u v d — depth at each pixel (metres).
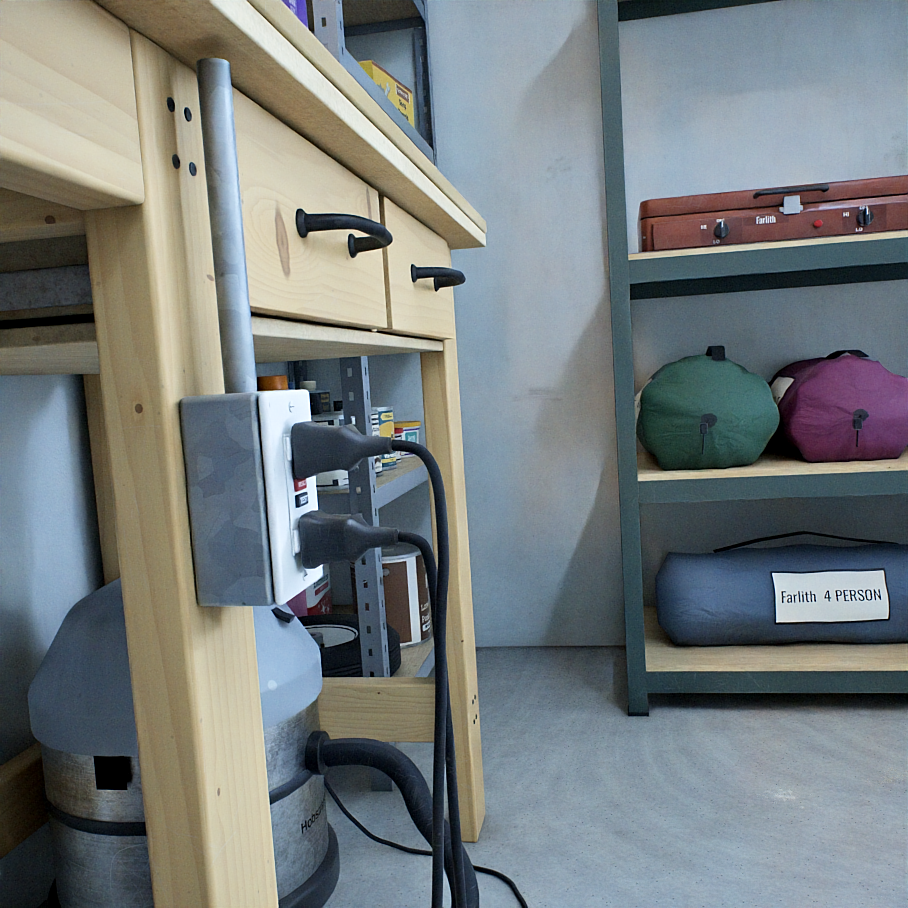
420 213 1.042
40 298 0.584
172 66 0.501
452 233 1.203
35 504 1.273
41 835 1.255
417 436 2.094
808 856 1.245
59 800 1.031
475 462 2.248
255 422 0.482
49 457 1.309
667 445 1.742
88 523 1.397
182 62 0.518
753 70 2.040
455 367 1.329
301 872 1.088
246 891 0.548
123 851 0.996
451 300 1.321
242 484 0.486
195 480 0.491
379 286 0.873
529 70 2.124
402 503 2.292
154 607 0.492
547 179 2.144
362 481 1.470
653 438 1.752
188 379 0.503
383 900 1.204
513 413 2.218
